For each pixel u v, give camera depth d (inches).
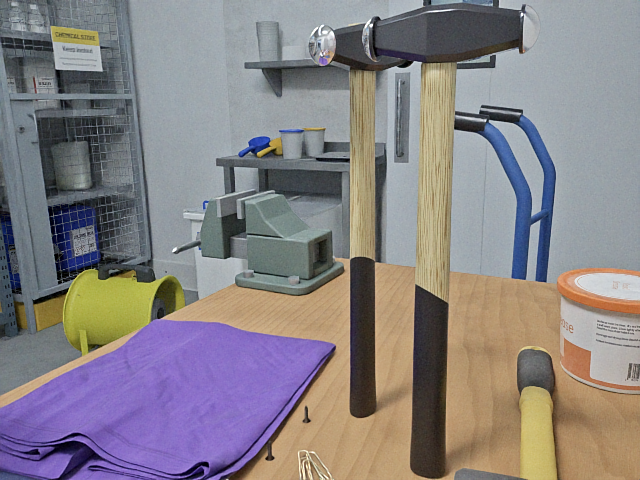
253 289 34.23
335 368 24.03
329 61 16.52
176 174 141.32
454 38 13.90
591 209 95.05
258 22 121.90
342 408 20.94
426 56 14.27
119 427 18.68
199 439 18.57
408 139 104.24
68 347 113.61
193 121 135.40
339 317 29.60
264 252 34.82
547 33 91.81
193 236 102.04
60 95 119.49
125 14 132.56
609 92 90.31
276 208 35.74
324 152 118.02
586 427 19.55
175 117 137.56
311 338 27.07
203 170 137.26
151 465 17.18
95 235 145.43
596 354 21.74
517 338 26.68
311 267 33.96
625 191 92.53
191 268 144.94
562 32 90.97
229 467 17.04
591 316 21.52
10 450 18.34
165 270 149.19
